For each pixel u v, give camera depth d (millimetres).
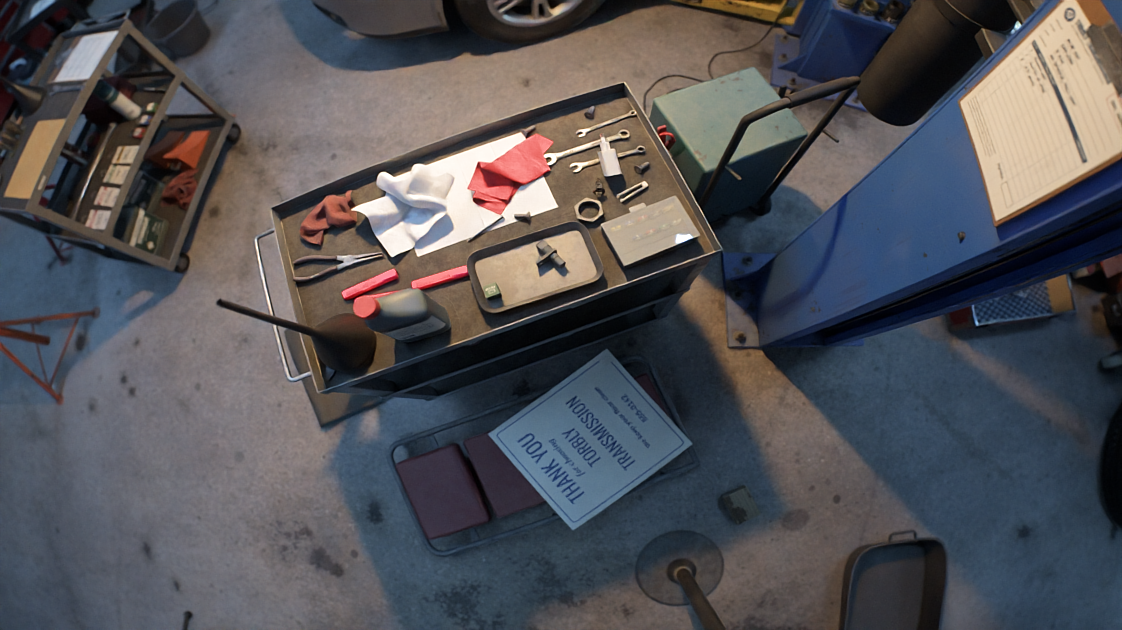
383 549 1652
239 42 2227
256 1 2302
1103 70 362
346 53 2157
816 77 1997
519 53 2110
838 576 1575
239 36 2239
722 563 1602
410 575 1628
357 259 1020
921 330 1773
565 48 2109
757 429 1716
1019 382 1704
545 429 1639
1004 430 1663
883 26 1477
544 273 997
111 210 1416
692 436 1719
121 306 1901
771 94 1328
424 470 1595
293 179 2003
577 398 1659
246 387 1801
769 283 1661
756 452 1697
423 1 1677
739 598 1576
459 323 992
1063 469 1603
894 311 1369
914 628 1496
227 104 2126
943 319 1779
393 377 1291
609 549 1637
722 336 1796
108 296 1916
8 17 1813
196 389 1804
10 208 1104
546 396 1664
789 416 1721
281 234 1041
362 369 976
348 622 1584
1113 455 1512
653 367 1693
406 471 1595
